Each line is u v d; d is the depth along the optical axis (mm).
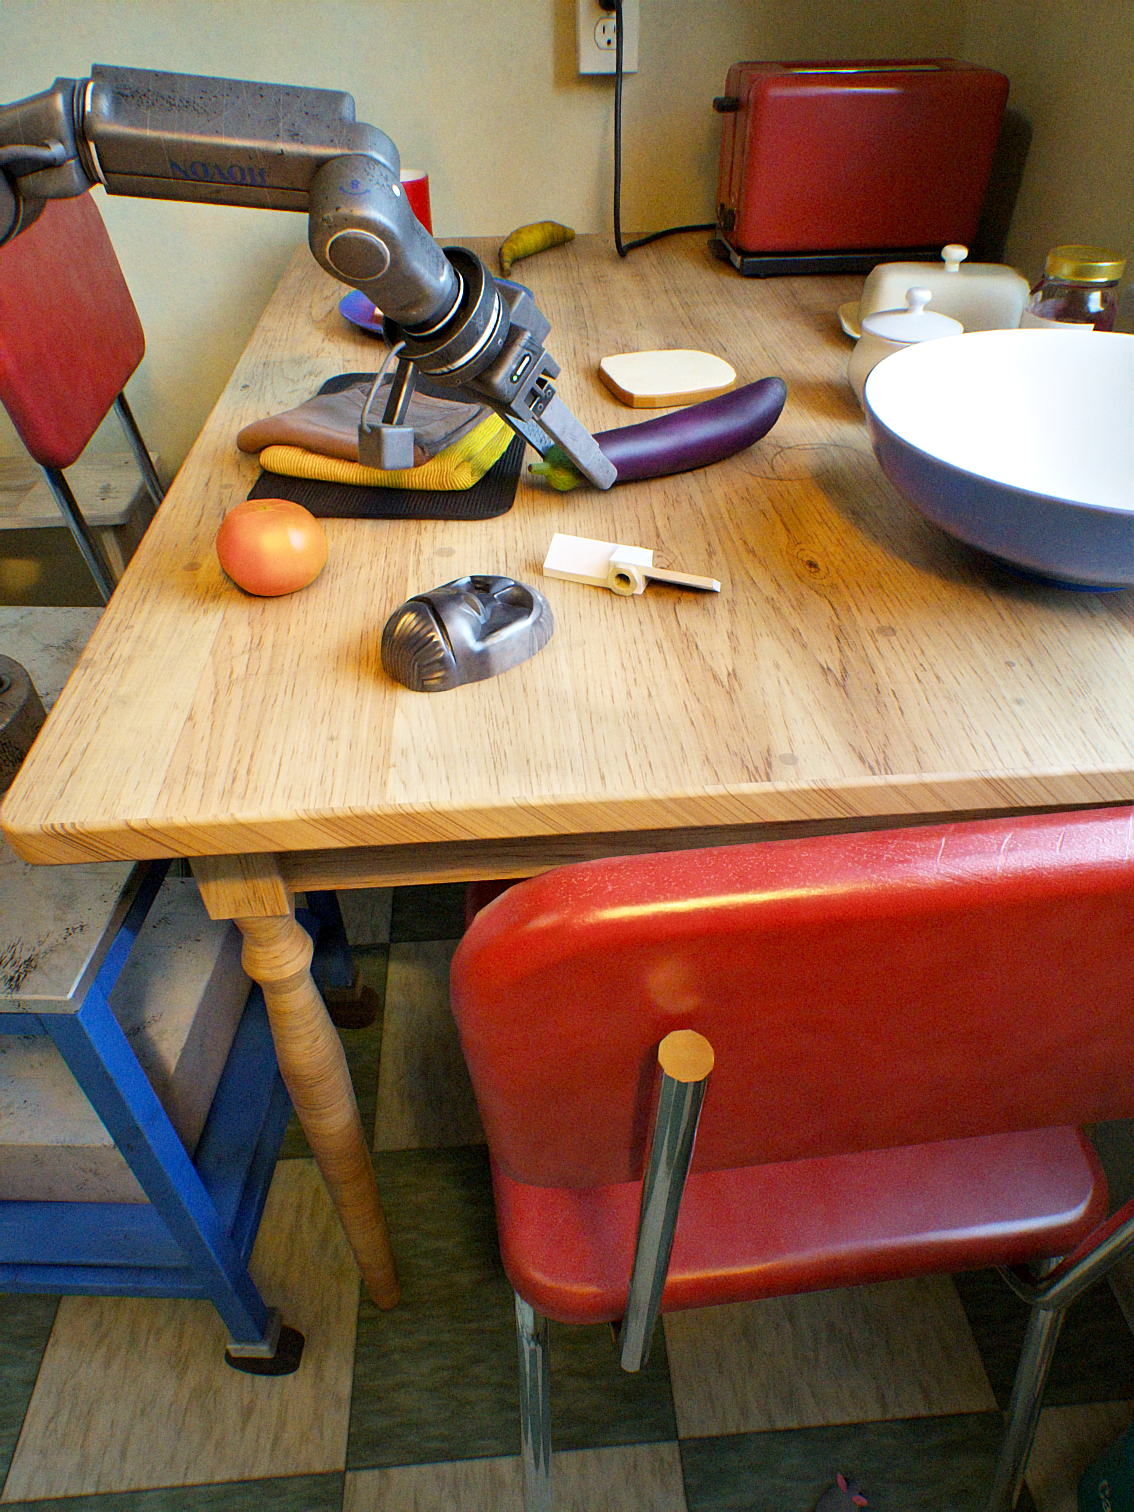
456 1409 933
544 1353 638
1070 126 1020
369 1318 995
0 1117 814
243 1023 1000
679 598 606
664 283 1124
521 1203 616
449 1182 1101
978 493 518
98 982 595
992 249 1192
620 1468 897
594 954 279
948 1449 906
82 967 576
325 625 586
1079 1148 640
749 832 590
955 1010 333
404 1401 939
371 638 575
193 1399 942
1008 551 539
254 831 467
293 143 485
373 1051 1228
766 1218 607
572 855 592
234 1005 984
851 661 553
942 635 573
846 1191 620
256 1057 970
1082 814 302
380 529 678
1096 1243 520
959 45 1237
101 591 1084
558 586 618
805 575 626
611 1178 403
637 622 586
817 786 477
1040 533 512
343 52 1194
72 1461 905
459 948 300
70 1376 958
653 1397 940
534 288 1113
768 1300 1004
